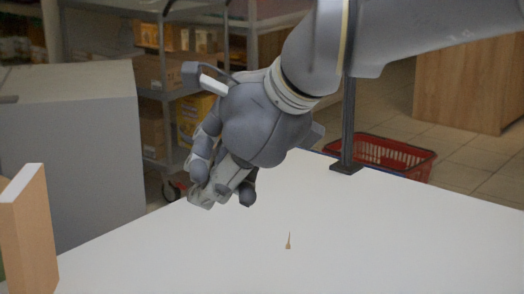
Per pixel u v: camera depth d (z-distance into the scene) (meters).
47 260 0.981
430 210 1.279
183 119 3.231
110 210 1.962
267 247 1.143
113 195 1.948
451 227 1.212
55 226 1.937
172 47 5.928
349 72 0.567
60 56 3.337
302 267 1.079
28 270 0.897
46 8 3.213
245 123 0.631
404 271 1.067
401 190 1.369
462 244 1.151
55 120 1.828
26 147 1.834
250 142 0.628
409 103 4.669
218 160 0.711
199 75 0.633
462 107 4.076
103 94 1.871
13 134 1.813
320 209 1.284
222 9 3.023
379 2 0.478
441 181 3.356
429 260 1.100
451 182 3.344
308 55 0.566
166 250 1.133
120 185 1.942
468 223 1.227
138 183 1.954
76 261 1.099
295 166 1.495
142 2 3.171
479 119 4.026
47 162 1.864
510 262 1.093
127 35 3.416
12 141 1.819
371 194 1.350
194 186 0.737
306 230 1.202
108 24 3.533
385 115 4.405
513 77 3.892
